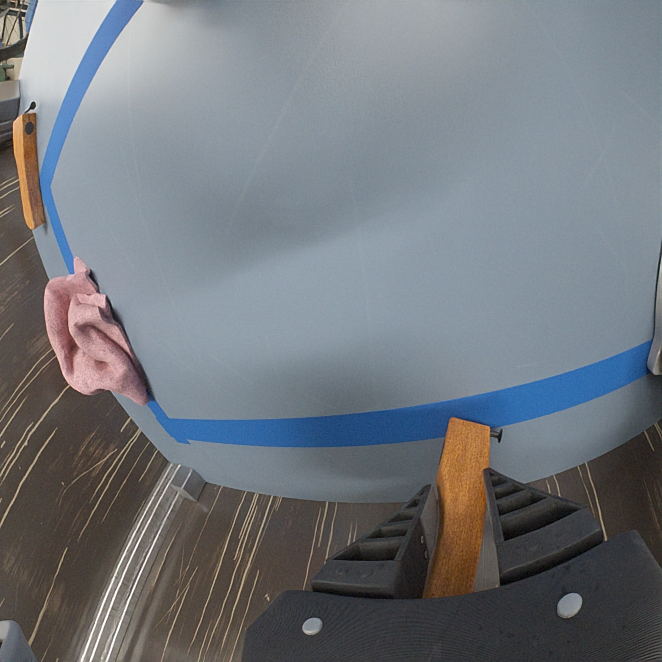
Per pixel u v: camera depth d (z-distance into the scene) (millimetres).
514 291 99
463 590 71
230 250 121
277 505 271
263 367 160
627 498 90
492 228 88
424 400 145
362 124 81
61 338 143
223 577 207
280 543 229
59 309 144
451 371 129
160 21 56
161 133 92
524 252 89
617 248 69
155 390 222
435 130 76
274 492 277
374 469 197
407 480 198
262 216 108
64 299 152
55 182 115
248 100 82
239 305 138
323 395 160
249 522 262
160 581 204
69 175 110
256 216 109
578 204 70
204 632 149
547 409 128
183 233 121
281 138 89
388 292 115
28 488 108
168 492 299
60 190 118
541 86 52
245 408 190
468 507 100
